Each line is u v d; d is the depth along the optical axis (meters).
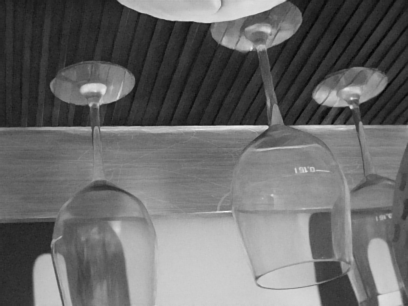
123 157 0.716
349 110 0.749
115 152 0.716
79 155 0.707
